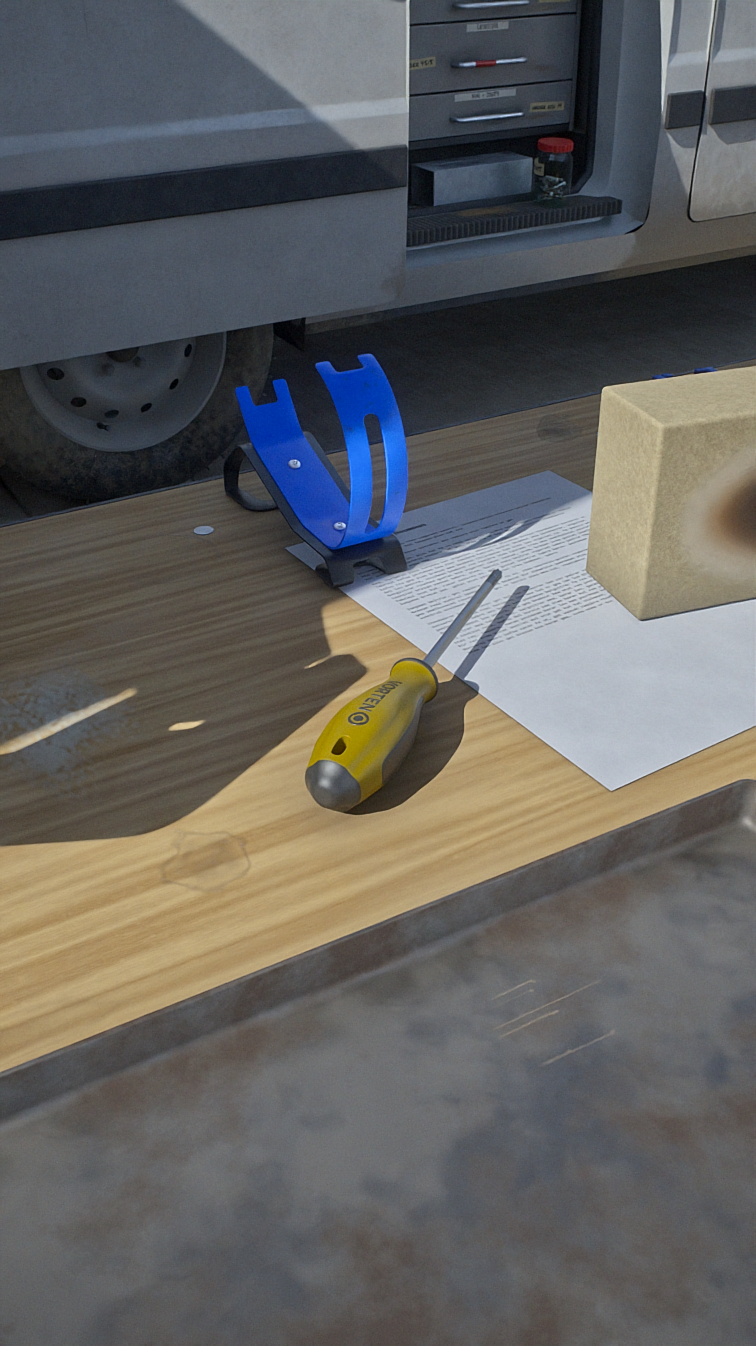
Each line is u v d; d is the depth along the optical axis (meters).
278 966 0.459
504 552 0.784
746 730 0.622
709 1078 0.442
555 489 0.861
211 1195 0.405
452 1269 0.383
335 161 2.229
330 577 0.755
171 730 0.629
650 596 0.701
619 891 0.522
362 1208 0.401
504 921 0.507
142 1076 0.445
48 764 0.606
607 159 2.884
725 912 0.511
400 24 2.186
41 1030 0.468
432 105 2.741
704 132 2.828
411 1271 0.383
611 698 0.646
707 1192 0.404
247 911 0.519
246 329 2.538
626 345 3.426
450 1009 0.470
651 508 0.672
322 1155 0.417
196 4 2.012
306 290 2.340
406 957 0.490
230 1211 0.401
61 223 2.053
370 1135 0.424
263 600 0.738
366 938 0.475
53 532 0.817
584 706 0.640
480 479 0.878
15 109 1.956
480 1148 0.419
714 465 0.671
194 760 0.607
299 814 0.572
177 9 2.002
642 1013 0.467
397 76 2.227
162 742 0.620
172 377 2.537
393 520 0.736
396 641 0.698
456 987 0.479
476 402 3.081
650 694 0.649
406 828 0.563
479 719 0.633
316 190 2.237
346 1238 0.392
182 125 2.087
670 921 0.507
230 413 2.605
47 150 2.001
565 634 0.700
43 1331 0.369
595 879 0.526
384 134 2.260
